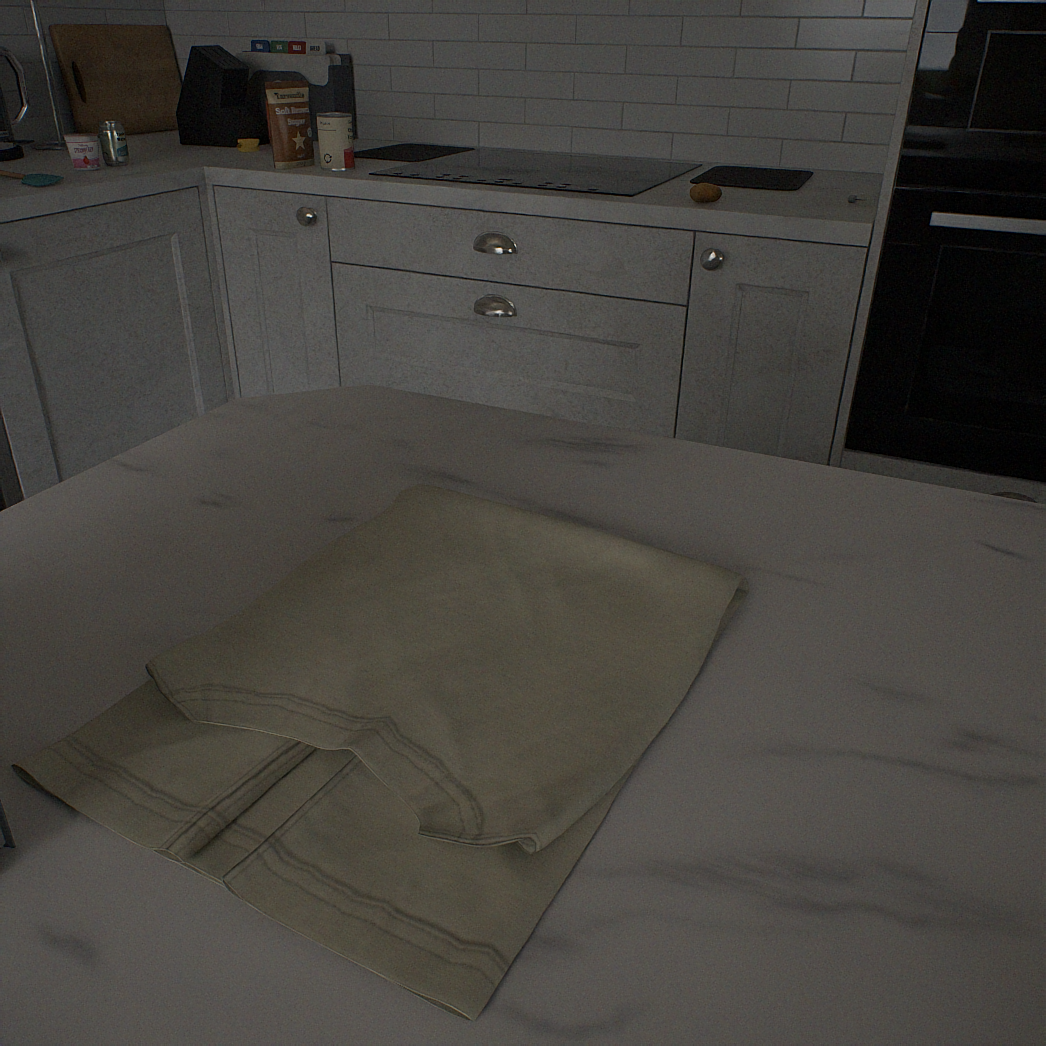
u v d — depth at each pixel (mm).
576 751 394
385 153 2251
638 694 428
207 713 415
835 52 2022
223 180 2043
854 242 1568
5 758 399
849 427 1721
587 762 386
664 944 323
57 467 1887
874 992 308
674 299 1758
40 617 494
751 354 1750
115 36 2500
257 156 2207
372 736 397
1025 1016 301
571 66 2262
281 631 471
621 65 2214
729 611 502
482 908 329
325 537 575
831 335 1667
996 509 621
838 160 2108
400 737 402
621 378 1881
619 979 310
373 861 347
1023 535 590
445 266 1929
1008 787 392
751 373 1766
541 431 730
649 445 709
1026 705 440
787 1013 301
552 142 2359
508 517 566
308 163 2060
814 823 373
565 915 333
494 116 2393
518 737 404
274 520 593
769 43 2066
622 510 613
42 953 316
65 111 2437
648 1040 292
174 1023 295
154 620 493
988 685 453
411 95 2462
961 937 327
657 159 2263
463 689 433
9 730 415
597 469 669
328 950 319
